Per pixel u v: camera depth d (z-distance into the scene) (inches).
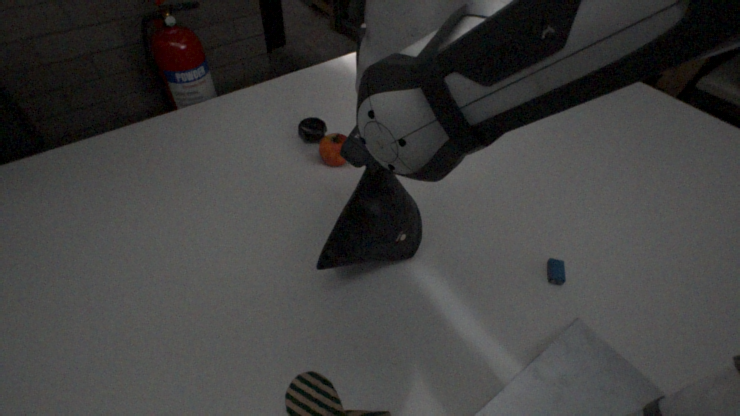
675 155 38.23
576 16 6.88
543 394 22.95
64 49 44.56
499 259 29.50
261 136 37.47
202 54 48.33
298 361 24.01
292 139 37.38
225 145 36.41
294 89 42.77
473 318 26.33
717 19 5.86
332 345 24.73
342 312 26.20
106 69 48.25
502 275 28.61
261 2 95.67
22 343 24.09
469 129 9.41
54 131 49.03
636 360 25.02
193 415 21.90
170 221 30.47
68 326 24.86
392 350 24.69
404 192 25.84
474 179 34.94
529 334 25.79
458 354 24.72
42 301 25.86
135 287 26.75
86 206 31.07
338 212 31.79
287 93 42.22
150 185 32.80
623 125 41.04
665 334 26.24
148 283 26.98
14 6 40.03
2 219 29.94
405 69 10.08
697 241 31.47
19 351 23.78
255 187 33.17
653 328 26.48
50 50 43.87
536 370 23.82
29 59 43.27
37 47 43.05
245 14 54.35
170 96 50.50
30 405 21.95
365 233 24.56
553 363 24.15
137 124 37.78
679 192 34.96
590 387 23.34
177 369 23.43
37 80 44.84
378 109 10.88
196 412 22.00
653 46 6.46
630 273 29.22
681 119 42.12
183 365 23.59
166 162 34.63
